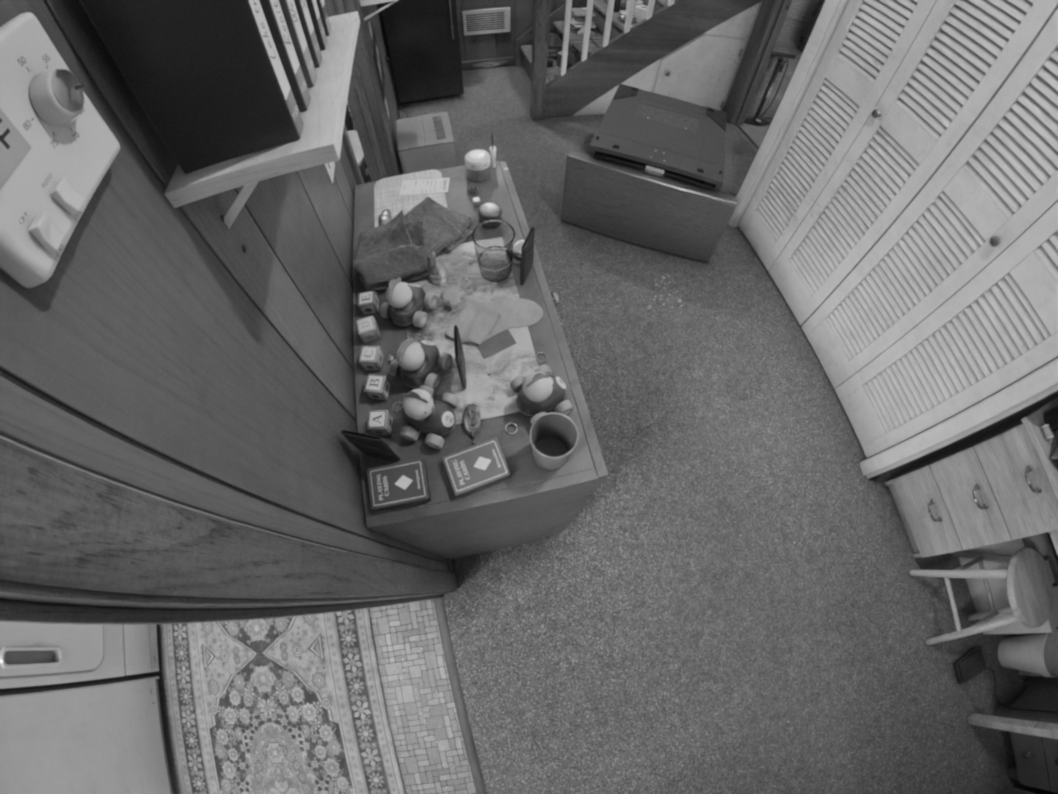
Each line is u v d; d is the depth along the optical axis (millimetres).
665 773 1073
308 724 1098
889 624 1264
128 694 914
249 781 980
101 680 912
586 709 1174
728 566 1386
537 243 2023
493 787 1051
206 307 305
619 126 1790
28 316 133
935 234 1065
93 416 172
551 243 2026
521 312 794
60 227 140
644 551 1410
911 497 1367
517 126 2508
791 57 2244
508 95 2708
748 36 2183
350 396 694
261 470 355
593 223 2013
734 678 1211
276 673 1163
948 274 1058
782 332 1847
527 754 1105
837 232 1496
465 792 1040
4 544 99
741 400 1681
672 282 1945
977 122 792
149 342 229
